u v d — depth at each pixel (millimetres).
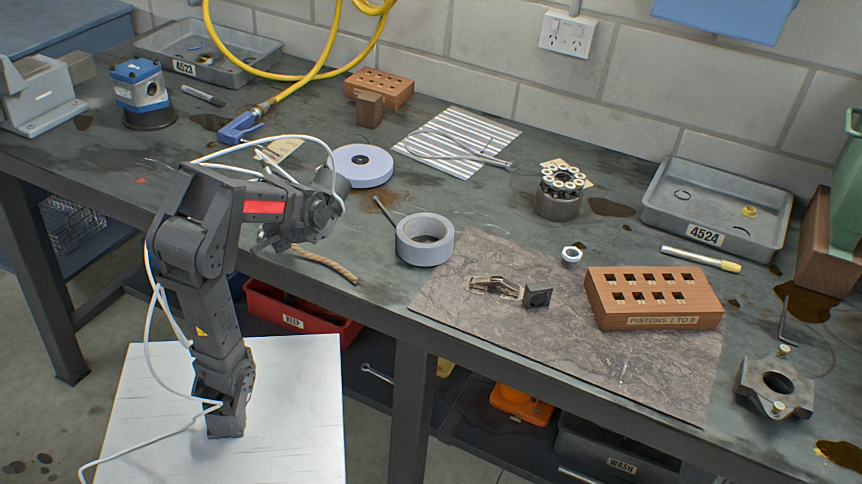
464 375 2002
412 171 1551
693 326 1211
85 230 2462
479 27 1677
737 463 1056
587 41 1540
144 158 1525
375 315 1259
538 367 1133
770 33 1291
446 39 1738
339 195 1132
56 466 1927
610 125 1663
